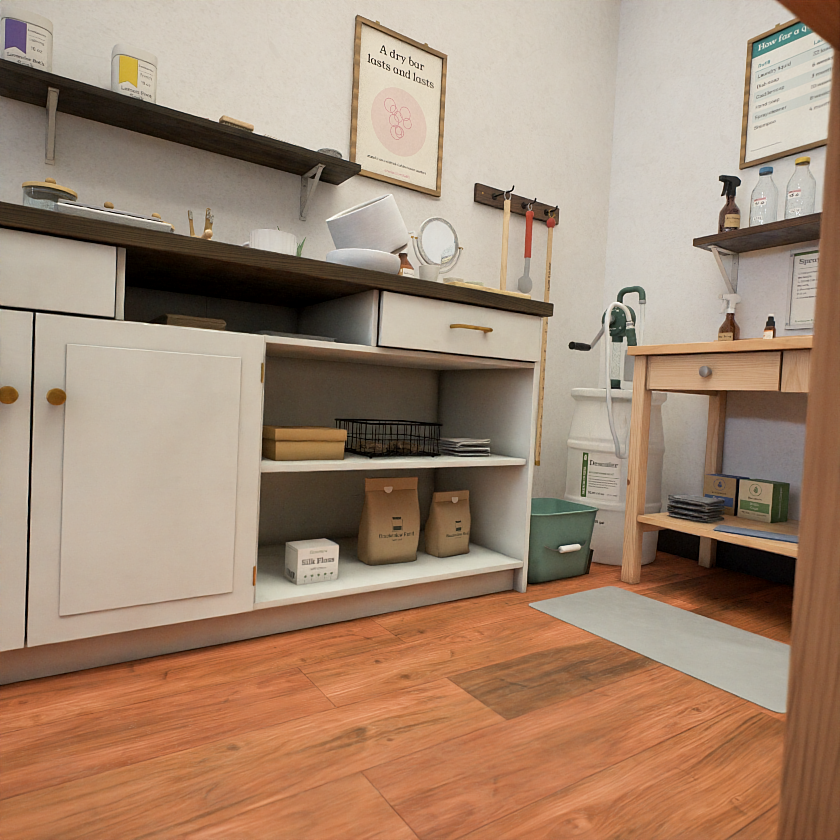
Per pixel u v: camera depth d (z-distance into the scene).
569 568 2.033
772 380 1.640
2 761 0.915
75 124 1.567
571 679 1.282
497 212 2.384
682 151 2.451
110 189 1.620
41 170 1.531
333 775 0.920
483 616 1.634
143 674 1.213
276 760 0.951
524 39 2.412
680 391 2.112
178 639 1.321
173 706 1.096
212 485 1.282
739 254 2.248
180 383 1.234
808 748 0.402
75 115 1.561
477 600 1.763
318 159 1.776
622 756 1.007
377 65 2.039
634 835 0.822
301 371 1.928
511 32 2.372
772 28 2.166
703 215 2.370
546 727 1.087
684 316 2.429
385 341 1.506
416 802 0.868
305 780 0.905
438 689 1.210
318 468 1.456
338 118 1.980
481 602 1.747
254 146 1.704
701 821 0.857
